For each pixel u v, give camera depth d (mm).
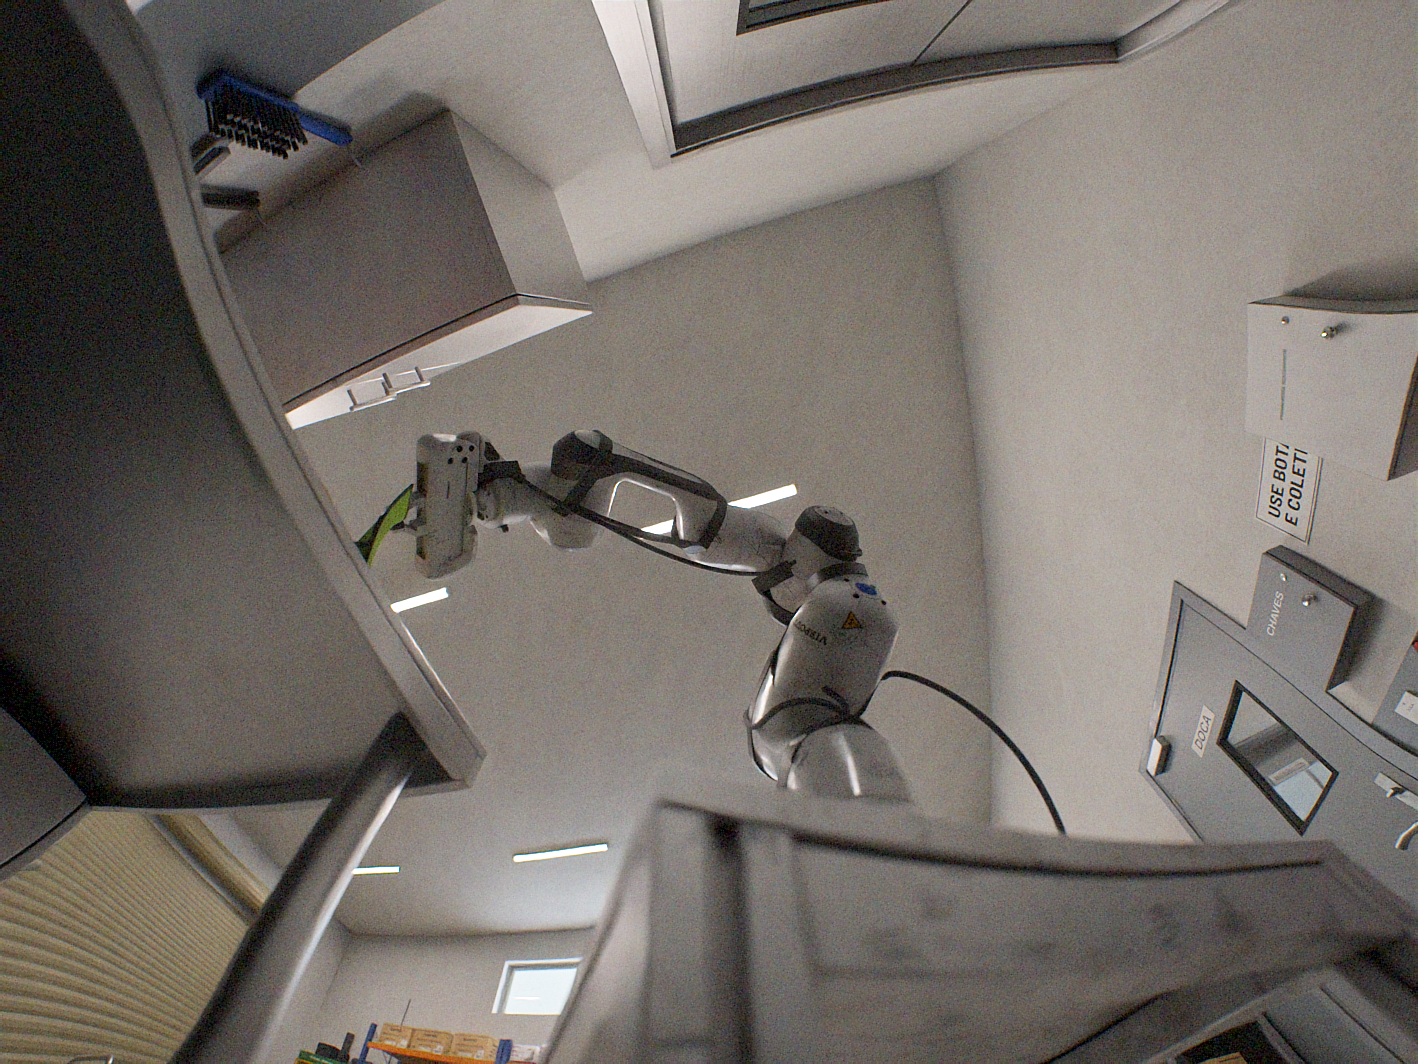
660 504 3590
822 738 415
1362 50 661
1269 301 974
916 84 1155
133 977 3271
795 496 3555
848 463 3451
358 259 768
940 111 1450
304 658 363
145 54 187
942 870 140
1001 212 2210
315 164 651
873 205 2784
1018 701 3704
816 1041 88
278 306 794
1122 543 2078
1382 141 668
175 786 457
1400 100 640
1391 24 632
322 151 626
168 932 3814
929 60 1100
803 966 103
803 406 3294
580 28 593
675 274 2968
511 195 887
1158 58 1039
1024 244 2132
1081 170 1597
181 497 306
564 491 692
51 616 363
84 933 3083
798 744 426
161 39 290
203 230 236
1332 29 684
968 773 4733
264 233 739
